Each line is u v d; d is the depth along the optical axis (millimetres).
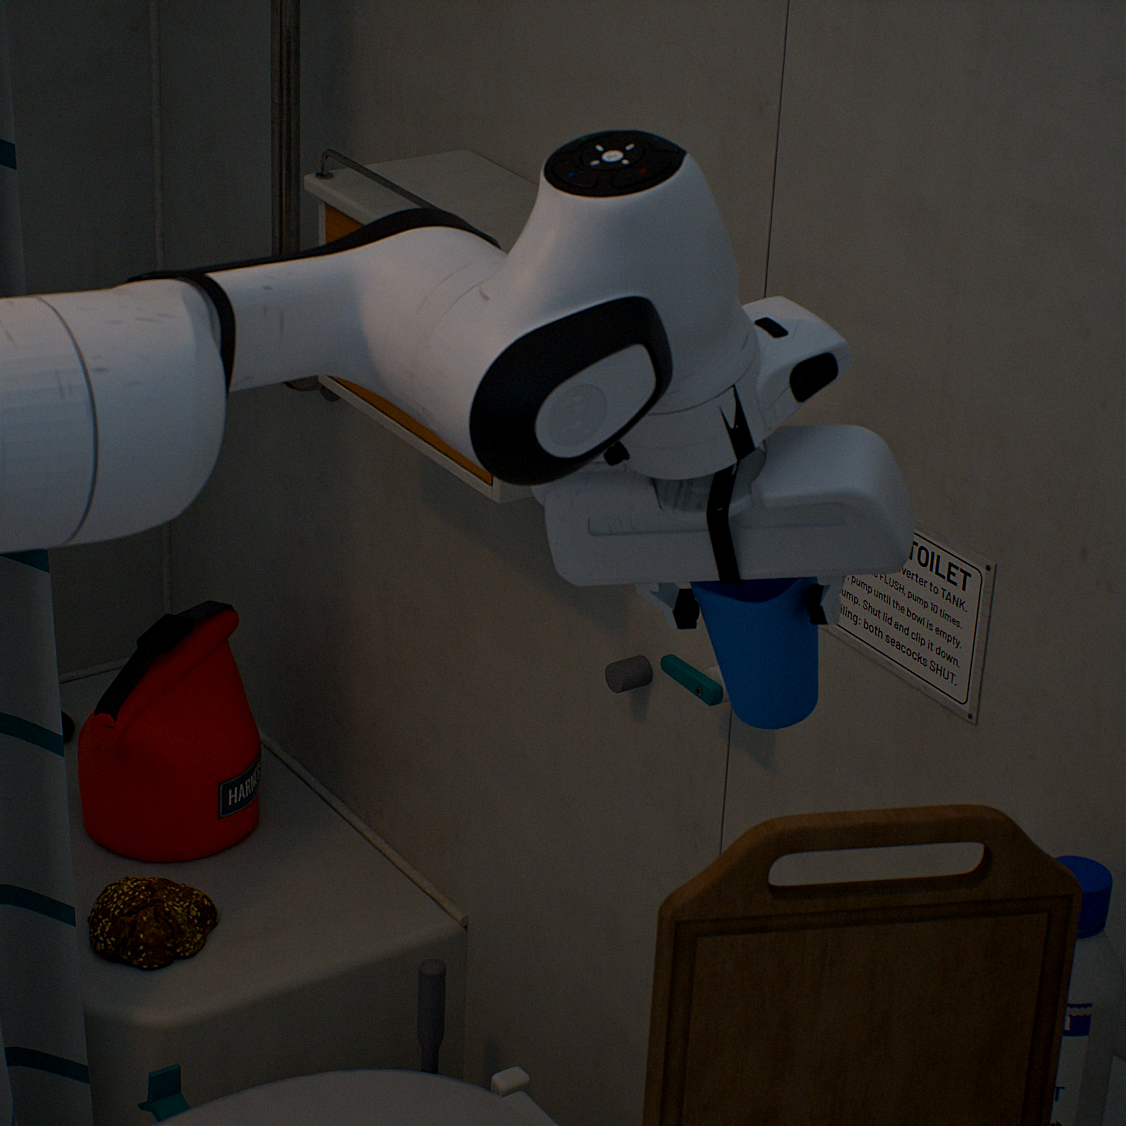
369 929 2435
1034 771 1751
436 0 2164
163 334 1178
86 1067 2272
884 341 1785
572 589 2182
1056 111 1606
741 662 1524
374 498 2434
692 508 1435
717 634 1523
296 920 2443
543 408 1290
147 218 2678
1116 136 1570
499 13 2091
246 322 1312
